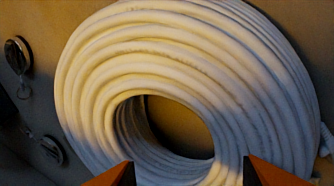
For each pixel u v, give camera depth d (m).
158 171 0.191
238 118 0.125
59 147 0.314
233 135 0.134
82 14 0.212
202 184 0.162
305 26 0.143
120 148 0.184
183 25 0.117
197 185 0.166
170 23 0.120
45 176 0.388
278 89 0.110
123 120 0.187
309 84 0.130
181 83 0.131
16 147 0.394
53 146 0.309
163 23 0.122
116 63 0.145
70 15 0.218
